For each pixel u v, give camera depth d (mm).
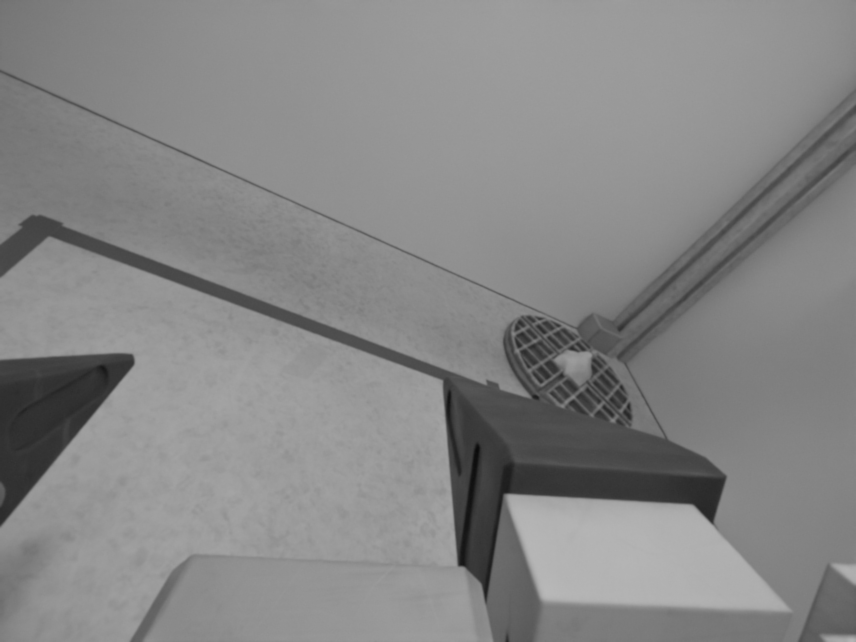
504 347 524
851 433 408
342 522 281
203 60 433
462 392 90
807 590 396
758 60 454
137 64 433
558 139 495
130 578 211
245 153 490
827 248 480
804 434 439
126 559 215
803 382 456
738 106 481
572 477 52
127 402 268
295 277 429
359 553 272
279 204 508
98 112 458
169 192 427
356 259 505
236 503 258
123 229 365
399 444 347
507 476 52
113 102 453
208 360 316
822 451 422
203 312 344
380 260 530
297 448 302
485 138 491
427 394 404
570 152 504
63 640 186
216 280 375
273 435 300
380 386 382
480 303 576
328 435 321
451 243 571
